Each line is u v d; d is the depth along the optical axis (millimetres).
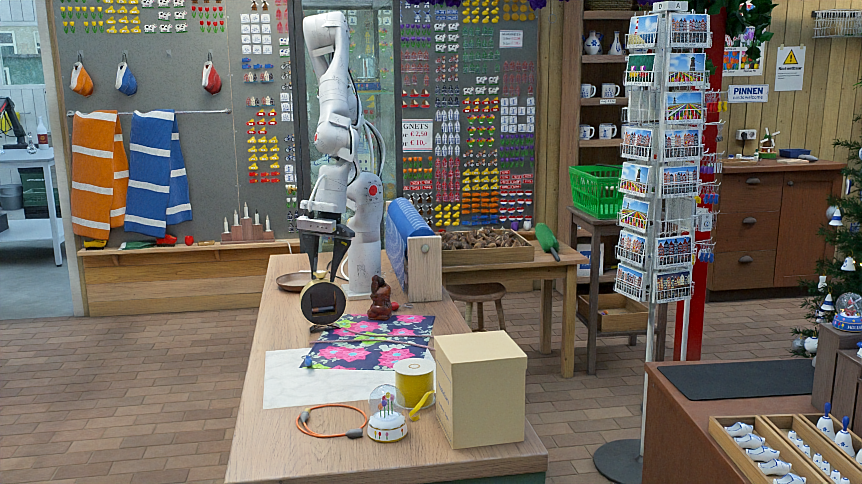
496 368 1211
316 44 1852
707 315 4629
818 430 1654
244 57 4534
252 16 4483
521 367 1221
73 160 4439
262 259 4823
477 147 4891
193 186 4658
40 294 5231
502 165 4938
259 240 4726
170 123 4454
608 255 5206
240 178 4693
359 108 1945
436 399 1336
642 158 2543
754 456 1585
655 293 2610
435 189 4909
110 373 3845
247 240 4730
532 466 1216
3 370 3896
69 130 4469
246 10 4476
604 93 4720
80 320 4670
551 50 4842
